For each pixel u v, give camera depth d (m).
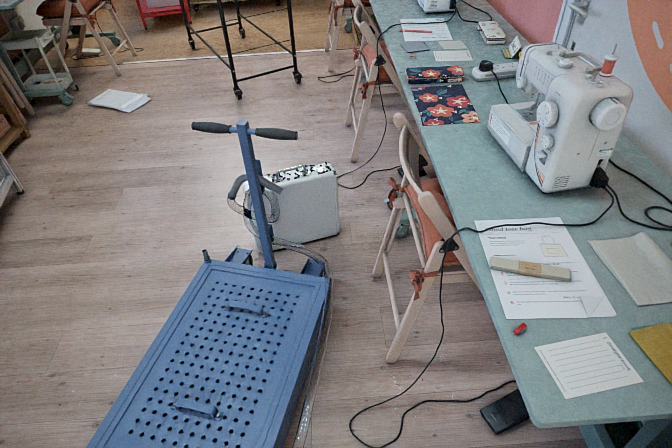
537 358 0.838
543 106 1.072
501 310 0.922
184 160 2.745
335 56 3.832
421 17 2.258
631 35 1.387
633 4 1.368
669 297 0.920
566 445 1.428
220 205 2.405
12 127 2.977
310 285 1.724
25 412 1.591
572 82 1.030
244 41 4.192
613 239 1.051
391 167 2.593
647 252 1.010
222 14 2.934
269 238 1.743
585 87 1.008
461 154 1.345
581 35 1.646
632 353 0.837
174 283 2.009
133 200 2.472
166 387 1.441
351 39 4.107
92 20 3.435
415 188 1.245
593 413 0.758
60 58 3.403
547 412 0.763
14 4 2.797
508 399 1.505
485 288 0.966
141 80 3.647
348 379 1.629
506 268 0.990
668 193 1.170
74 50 3.849
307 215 2.043
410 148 1.470
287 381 1.432
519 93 1.614
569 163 1.113
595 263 1.004
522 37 2.003
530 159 1.202
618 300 0.927
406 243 2.130
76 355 1.755
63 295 1.986
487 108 1.544
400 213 1.738
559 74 1.090
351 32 4.240
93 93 3.506
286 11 4.793
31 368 1.721
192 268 2.072
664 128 1.280
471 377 1.613
